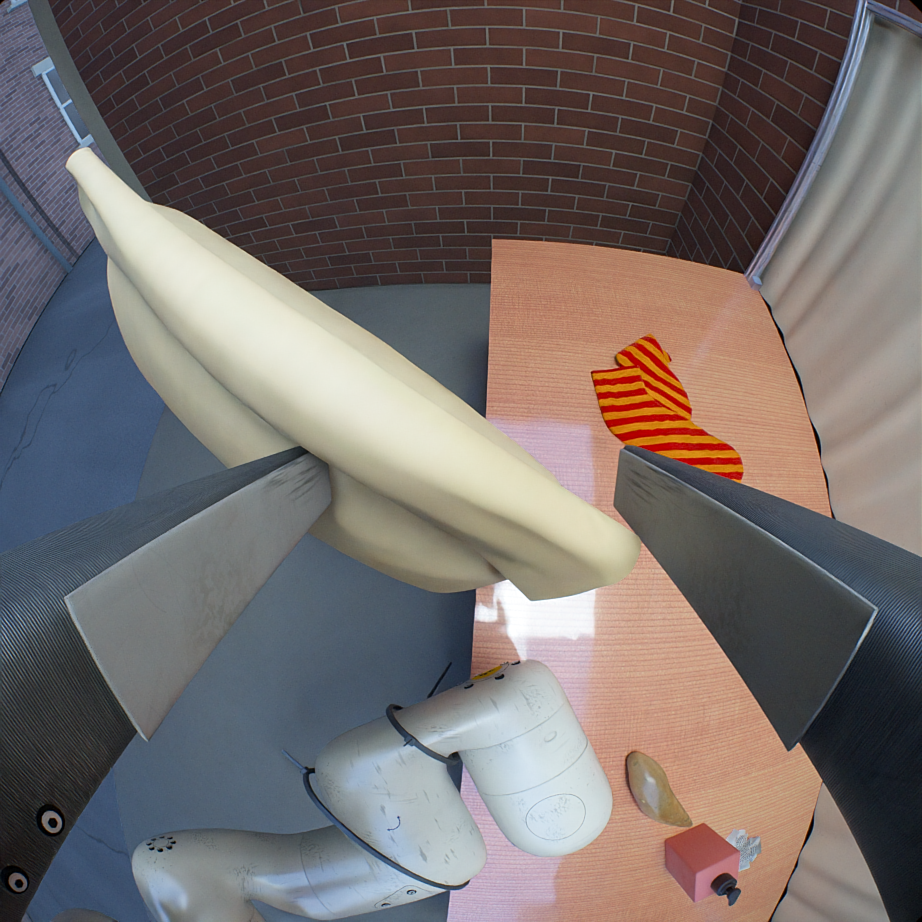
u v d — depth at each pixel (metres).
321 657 1.192
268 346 0.063
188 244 0.062
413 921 0.739
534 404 0.655
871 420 0.423
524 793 0.195
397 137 1.051
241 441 0.120
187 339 0.065
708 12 0.380
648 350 0.645
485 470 0.070
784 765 0.368
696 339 0.691
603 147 1.005
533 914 0.321
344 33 0.640
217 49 0.580
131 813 0.858
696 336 0.694
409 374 0.139
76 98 0.470
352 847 0.173
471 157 1.125
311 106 0.898
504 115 0.948
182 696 1.130
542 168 1.138
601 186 1.166
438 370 1.584
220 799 0.958
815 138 0.341
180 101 0.733
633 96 0.784
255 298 0.064
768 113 0.495
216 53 0.595
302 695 1.141
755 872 0.271
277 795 0.983
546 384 0.669
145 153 0.897
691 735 0.430
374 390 0.067
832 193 0.390
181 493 0.053
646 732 0.444
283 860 0.156
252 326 0.062
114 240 0.058
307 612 1.254
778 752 0.382
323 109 0.917
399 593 1.265
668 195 1.127
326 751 0.212
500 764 0.207
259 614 1.257
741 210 0.791
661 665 0.481
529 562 0.087
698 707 0.446
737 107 0.608
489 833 0.401
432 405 0.071
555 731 0.217
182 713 1.101
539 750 0.207
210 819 0.911
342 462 0.074
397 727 0.211
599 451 0.615
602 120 0.903
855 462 0.472
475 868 0.172
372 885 0.149
